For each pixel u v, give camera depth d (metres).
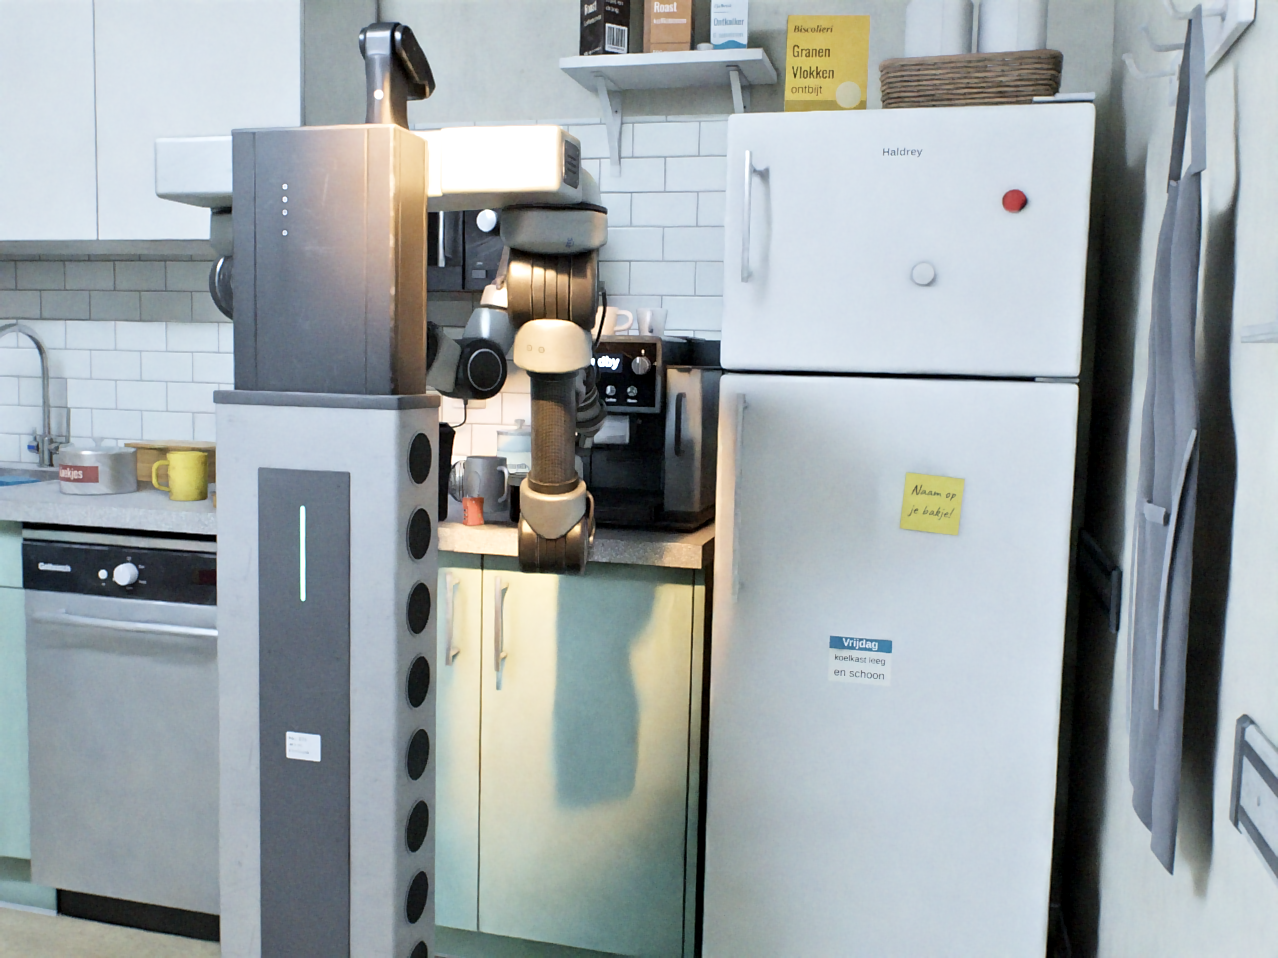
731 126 1.845
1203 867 1.209
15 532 2.318
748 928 1.947
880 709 1.859
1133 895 1.601
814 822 1.902
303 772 1.399
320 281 1.358
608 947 2.059
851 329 1.821
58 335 2.943
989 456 1.783
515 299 1.486
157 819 2.273
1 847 2.393
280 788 1.409
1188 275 1.183
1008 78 1.898
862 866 1.888
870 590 1.847
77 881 2.335
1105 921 1.834
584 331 1.527
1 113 2.541
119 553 2.239
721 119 2.464
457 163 1.390
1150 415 1.333
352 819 1.389
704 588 1.959
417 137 1.376
